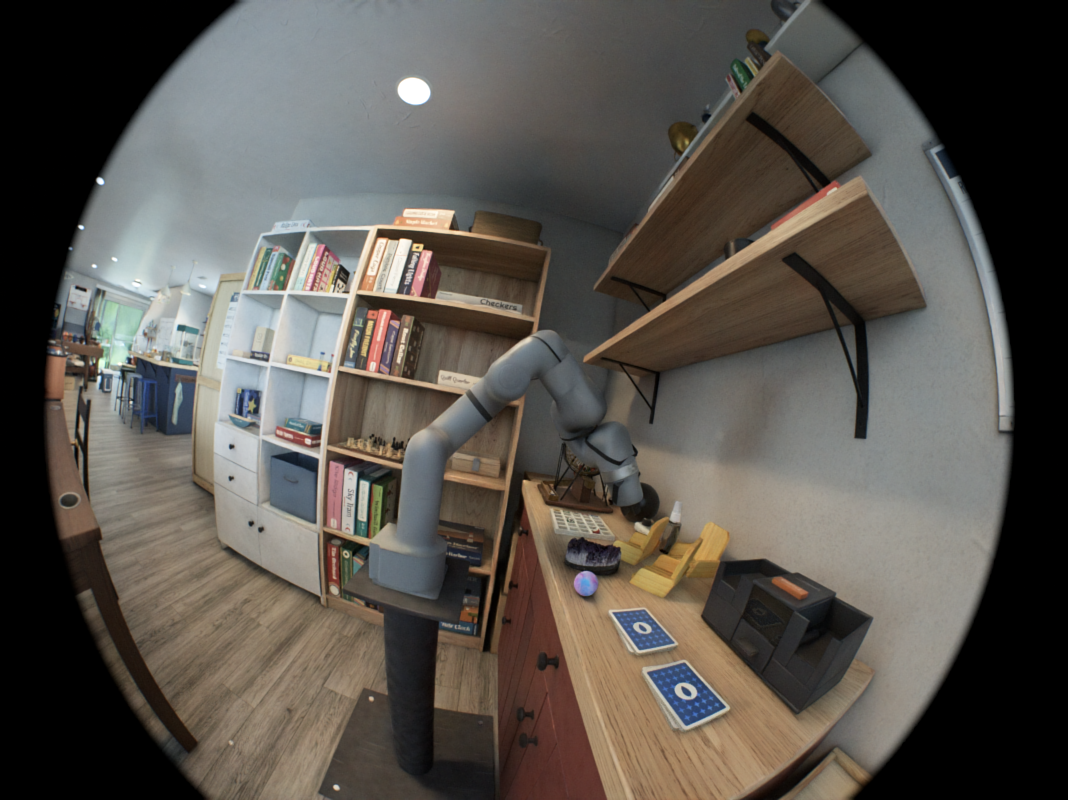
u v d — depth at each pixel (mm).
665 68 506
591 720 178
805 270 237
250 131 628
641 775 103
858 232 133
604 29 417
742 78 229
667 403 921
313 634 893
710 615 307
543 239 1571
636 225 826
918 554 99
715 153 360
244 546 1044
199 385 1449
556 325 1578
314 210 1427
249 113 504
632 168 1076
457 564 602
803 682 122
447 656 1088
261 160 895
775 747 82
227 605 714
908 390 163
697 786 78
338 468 1136
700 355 704
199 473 1445
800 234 195
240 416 1141
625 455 539
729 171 386
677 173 497
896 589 118
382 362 1161
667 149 892
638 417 1129
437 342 1497
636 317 1289
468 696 876
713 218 542
